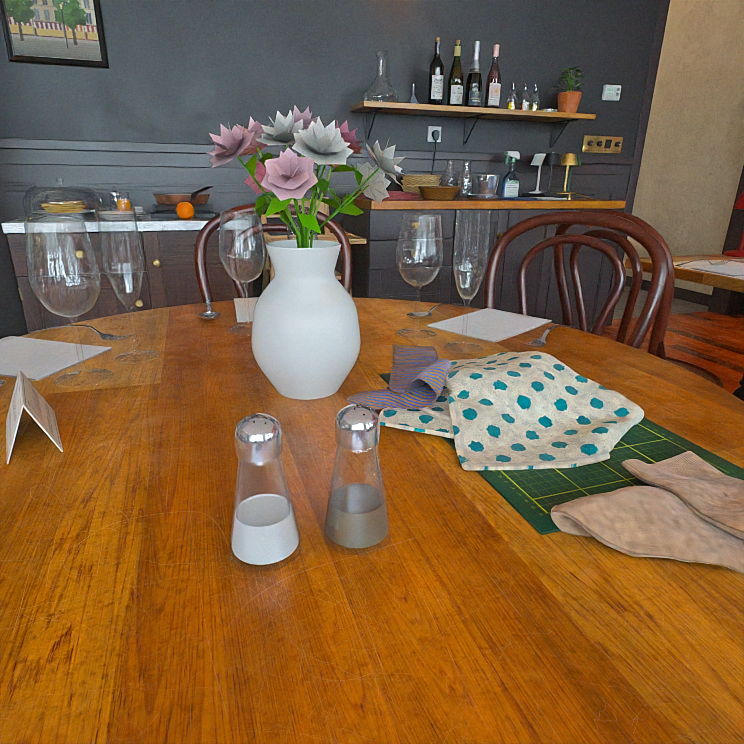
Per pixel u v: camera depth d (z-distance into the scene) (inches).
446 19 110.89
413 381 23.59
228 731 10.11
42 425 19.69
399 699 10.77
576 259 59.82
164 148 101.88
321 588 13.65
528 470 19.11
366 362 30.35
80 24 92.07
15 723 10.20
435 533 15.82
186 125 102.61
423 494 17.76
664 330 51.54
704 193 175.59
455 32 112.33
